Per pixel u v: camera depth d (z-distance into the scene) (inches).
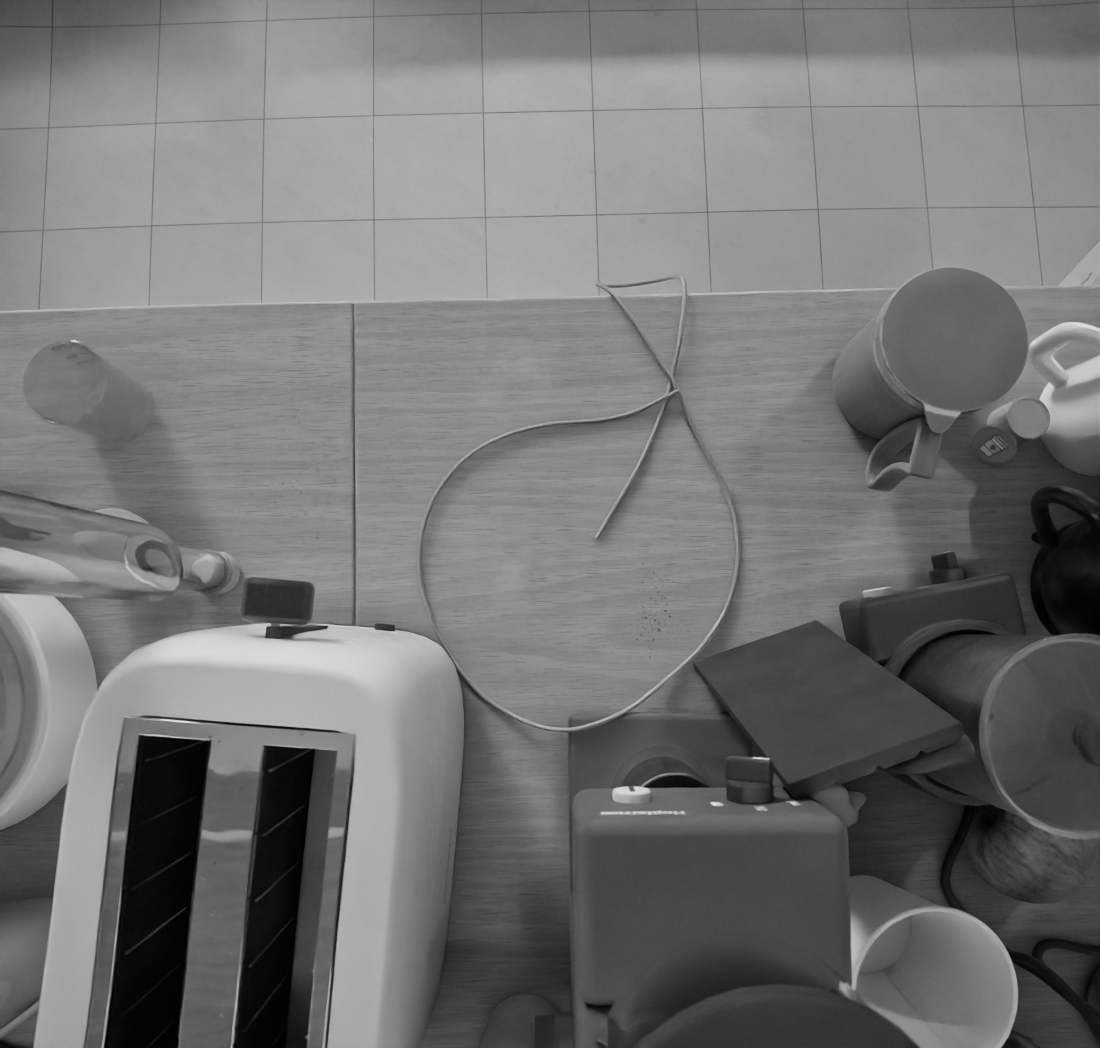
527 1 62.83
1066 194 61.31
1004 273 60.66
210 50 62.41
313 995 14.63
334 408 23.40
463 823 22.24
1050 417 22.58
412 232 60.93
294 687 15.22
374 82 62.13
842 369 22.39
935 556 22.22
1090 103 62.06
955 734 16.02
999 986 18.04
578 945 14.54
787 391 23.46
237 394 23.44
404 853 15.20
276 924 16.63
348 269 60.63
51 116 61.86
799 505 23.13
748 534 23.04
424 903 16.90
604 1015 14.36
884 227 61.00
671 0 62.86
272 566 22.94
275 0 62.84
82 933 14.76
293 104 61.95
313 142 61.64
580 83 62.14
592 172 61.42
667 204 61.17
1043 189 61.34
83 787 15.03
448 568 22.94
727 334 23.63
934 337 19.43
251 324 23.65
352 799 15.01
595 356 23.57
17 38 62.50
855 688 18.51
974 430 23.35
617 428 23.35
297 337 23.61
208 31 62.57
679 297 23.74
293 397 23.43
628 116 61.87
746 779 15.98
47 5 62.78
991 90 62.16
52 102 61.98
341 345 23.59
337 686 15.23
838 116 61.90
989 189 61.33
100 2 62.82
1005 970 17.80
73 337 23.61
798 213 61.11
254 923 15.29
